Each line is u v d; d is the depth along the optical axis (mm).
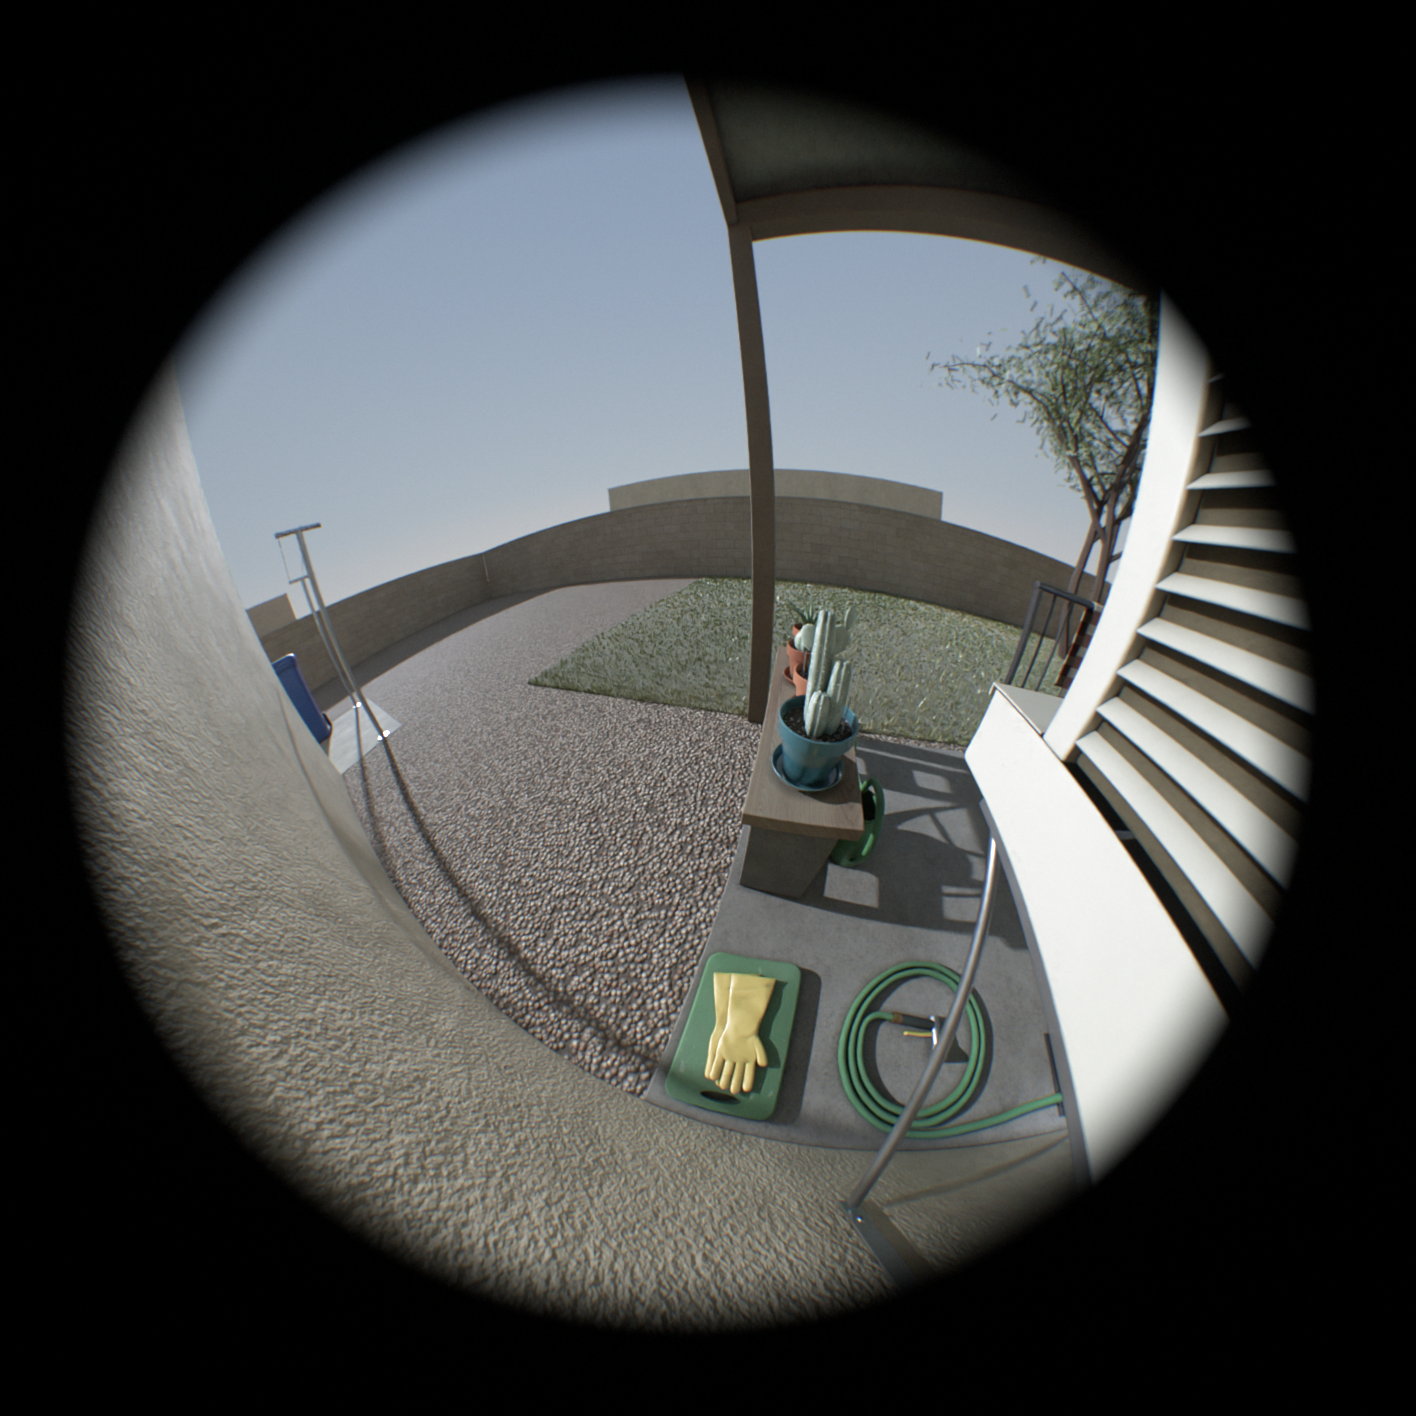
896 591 4779
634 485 7809
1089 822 67
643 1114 192
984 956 340
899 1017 303
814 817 464
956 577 4000
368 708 1322
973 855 615
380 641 4989
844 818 451
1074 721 96
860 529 4435
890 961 447
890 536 4246
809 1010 399
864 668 1880
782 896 694
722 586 4719
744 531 5330
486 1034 241
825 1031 343
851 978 442
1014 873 136
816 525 4744
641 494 7939
